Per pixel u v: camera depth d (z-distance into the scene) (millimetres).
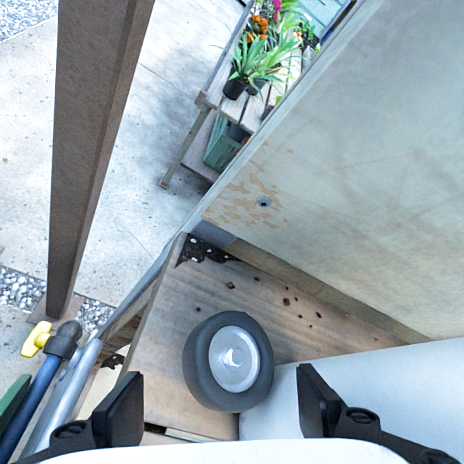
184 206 1379
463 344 115
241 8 3205
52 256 518
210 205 204
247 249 340
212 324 174
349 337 301
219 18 2732
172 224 1291
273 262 352
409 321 284
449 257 198
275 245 227
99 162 311
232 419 199
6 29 1330
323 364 170
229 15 2908
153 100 1638
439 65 111
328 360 173
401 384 118
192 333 181
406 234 188
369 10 104
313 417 110
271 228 211
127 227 1166
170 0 2368
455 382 102
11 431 337
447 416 98
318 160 156
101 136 275
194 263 244
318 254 225
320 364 173
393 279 232
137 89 1611
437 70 113
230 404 157
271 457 64
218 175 1363
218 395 155
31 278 909
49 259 531
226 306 240
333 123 138
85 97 243
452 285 223
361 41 110
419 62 112
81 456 69
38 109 1213
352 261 224
